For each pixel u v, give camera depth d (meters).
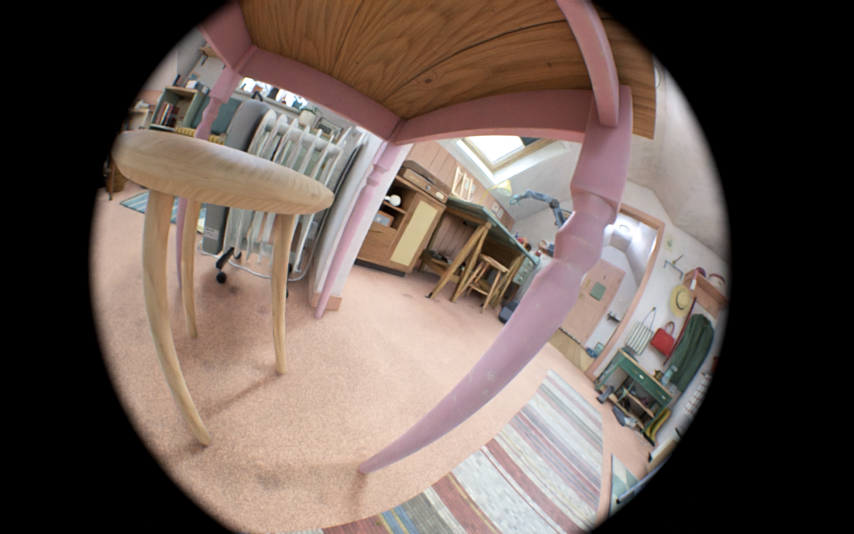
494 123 0.203
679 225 0.603
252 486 0.088
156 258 0.058
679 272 0.619
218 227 0.409
